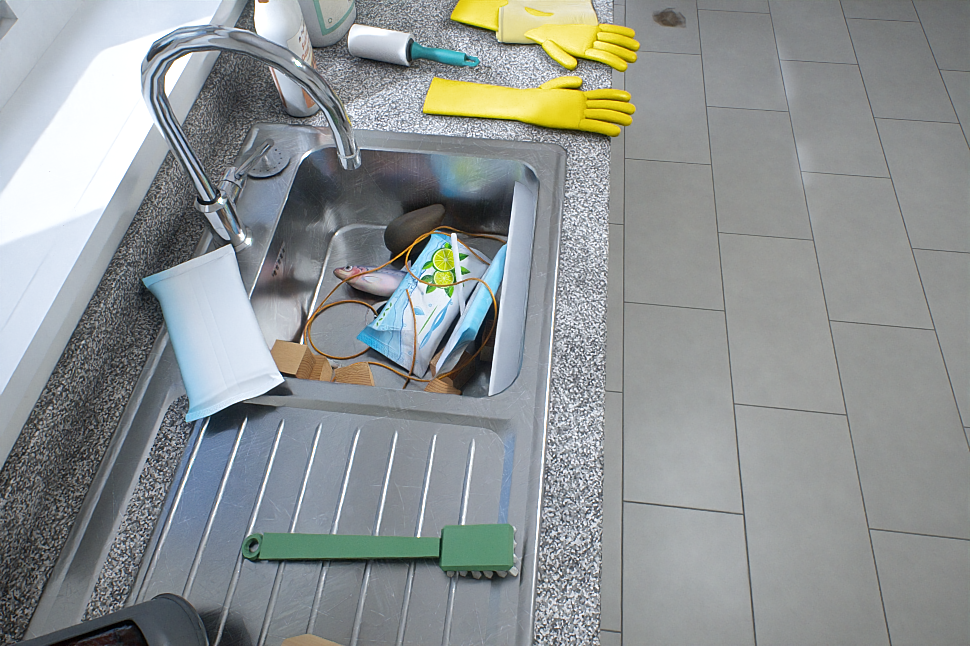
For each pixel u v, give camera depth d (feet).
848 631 4.666
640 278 6.328
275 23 2.823
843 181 6.966
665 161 7.157
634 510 5.141
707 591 4.819
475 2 3.603
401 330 3.097
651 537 5.030
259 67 3.476
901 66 7.957
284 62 1.938
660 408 5.600
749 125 7.441
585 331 2.582
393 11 3.727
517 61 3.475
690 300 6.185
